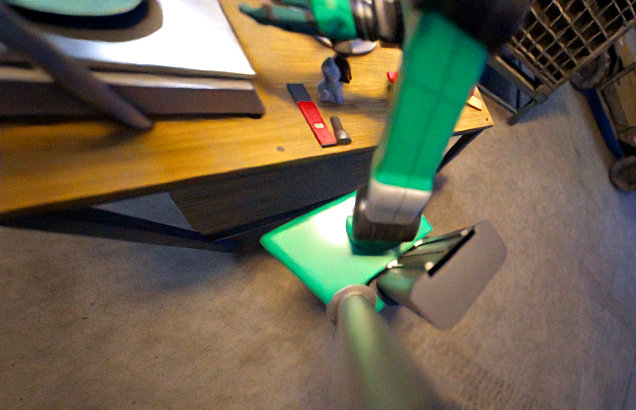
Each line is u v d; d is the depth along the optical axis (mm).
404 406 89
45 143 275
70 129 288
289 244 397
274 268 934
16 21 188
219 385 783
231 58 330
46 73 222
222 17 334
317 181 864
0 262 598
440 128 256
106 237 404
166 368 723
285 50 460
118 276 703
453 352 1358
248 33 427
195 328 776
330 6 317
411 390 100
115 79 271
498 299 1672
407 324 1223
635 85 2967
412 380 109
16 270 609
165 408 707
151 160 323
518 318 1761
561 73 1646
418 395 97
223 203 694
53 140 279
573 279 2393
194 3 317
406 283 310
